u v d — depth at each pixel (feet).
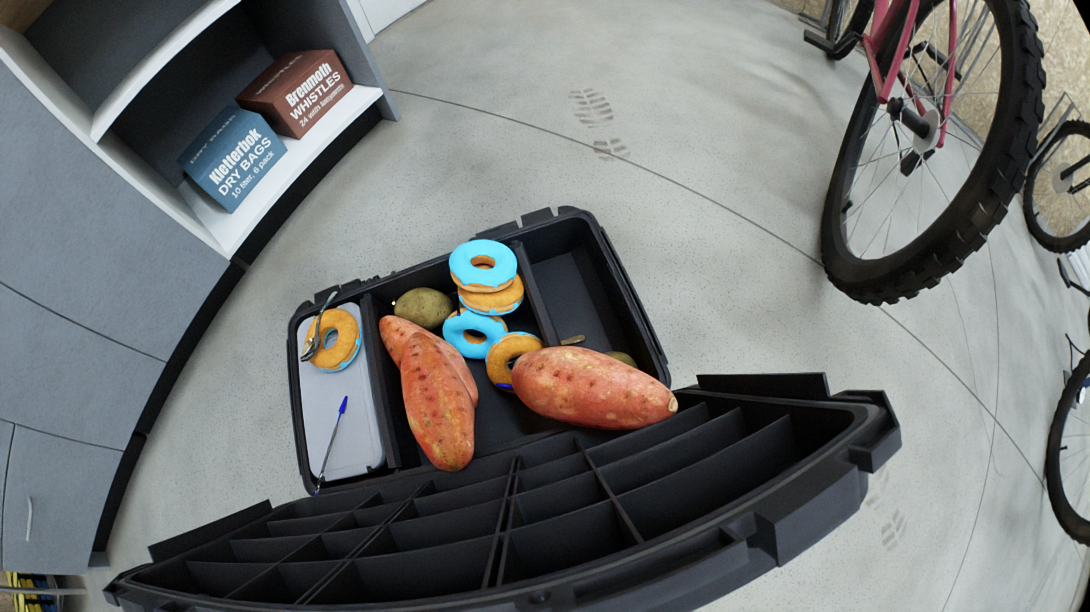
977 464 0.894
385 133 2.901
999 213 0.335
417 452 1.775
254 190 2.406
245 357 2.289
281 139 2.614
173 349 2.029
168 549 0.662
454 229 2.345
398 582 0.626
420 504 1.063
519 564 0.591
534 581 0.387
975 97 1.430
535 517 0.823
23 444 0.944
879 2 1.077
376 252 2.394
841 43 1.622
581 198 2.268
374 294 1.884
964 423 1.065
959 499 0.885
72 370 1.301
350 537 0.858
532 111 2.678
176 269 1.840
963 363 1.209
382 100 2.740
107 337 1.521
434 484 1.301
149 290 1.708
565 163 2.404
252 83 2.457
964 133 1.818
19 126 0.558
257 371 2.224
